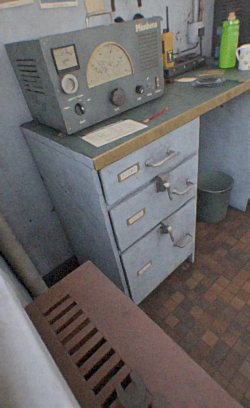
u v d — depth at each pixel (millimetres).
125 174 690
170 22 1177
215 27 1290
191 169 918
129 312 404
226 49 1097
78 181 729
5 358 110
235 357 958
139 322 388
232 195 1602
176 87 998
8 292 141
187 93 908
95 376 338
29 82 740
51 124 778
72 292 450
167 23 1067
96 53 680
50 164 851
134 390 315
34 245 1161
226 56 1113
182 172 885
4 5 738
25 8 778
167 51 1105
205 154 1597
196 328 1065
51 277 1283
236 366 934
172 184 872
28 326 123
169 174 835
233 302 1132
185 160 884
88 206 775
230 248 1379
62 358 362
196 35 1270
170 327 1085
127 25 700
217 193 1387
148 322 386
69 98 671
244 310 1096
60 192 936
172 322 1101
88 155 605
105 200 712
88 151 624
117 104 755
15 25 778
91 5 903
